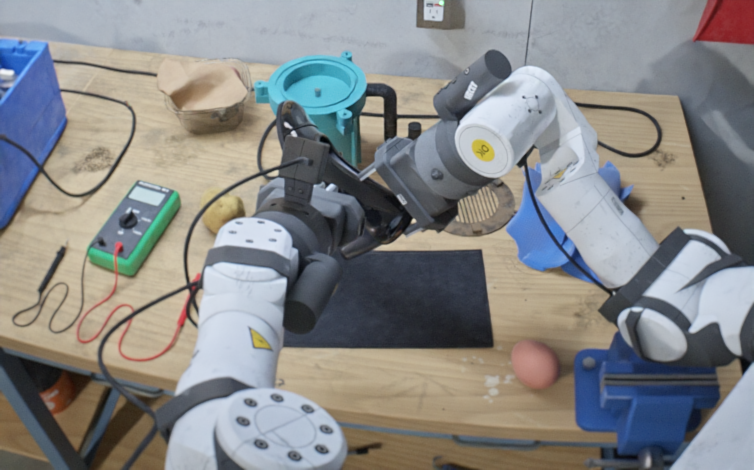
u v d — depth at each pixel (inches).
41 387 55.48
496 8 56.50
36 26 62.52
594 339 39.03
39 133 48.51
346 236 31.96
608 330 39.54
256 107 56.37
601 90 59.23
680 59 57.02
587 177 29.09
